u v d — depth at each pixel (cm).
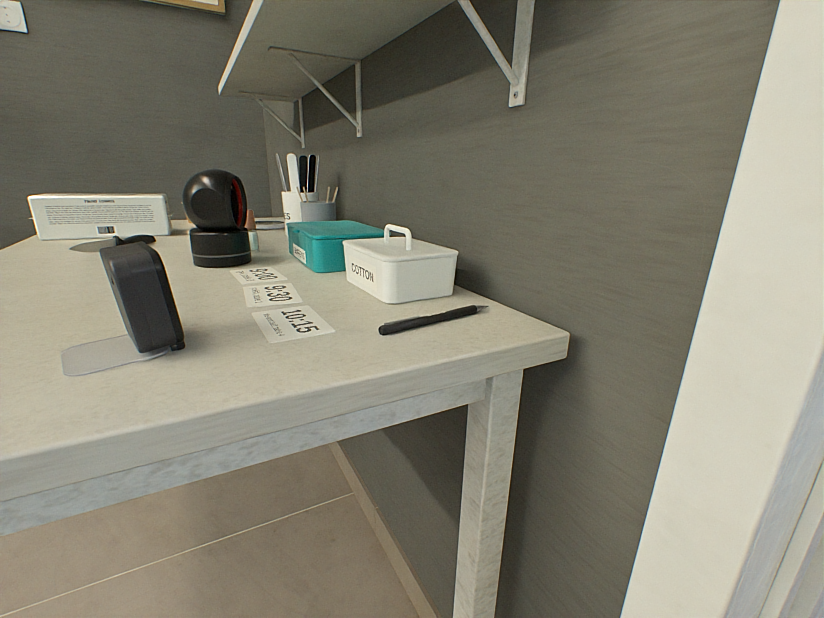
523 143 44.1
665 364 33.5
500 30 44.8
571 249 40.3
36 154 142.6
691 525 32.1
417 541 85.5
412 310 44.7
